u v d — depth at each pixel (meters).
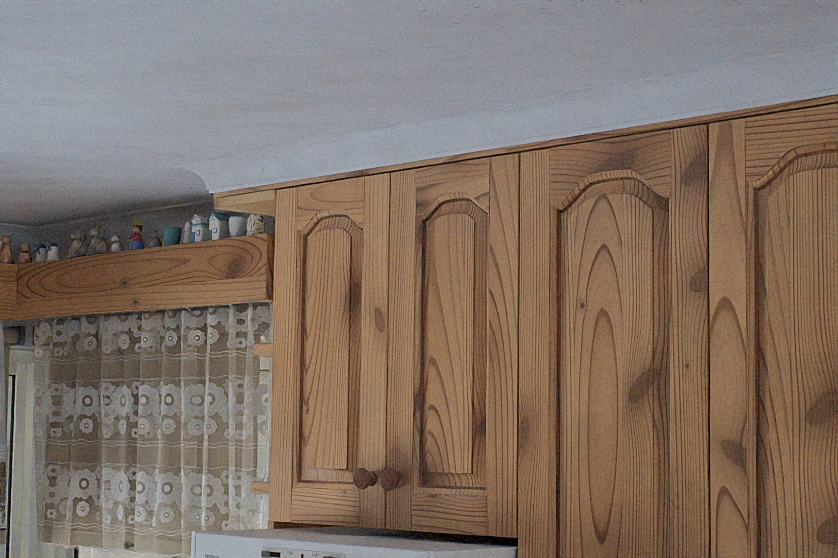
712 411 2.284
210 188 3.134
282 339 2.960
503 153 2.610
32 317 3.900
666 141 2.378
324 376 2.871
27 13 2.032
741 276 2.267
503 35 2.112
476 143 2.638
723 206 2.298
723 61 2.241
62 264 3.825
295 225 2.960
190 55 2.246
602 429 2.420
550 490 2.486
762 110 2.264
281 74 2.356
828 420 2.152
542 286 2.526
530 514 2.507
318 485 2.865
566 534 2.454
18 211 3.846
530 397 2.526
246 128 2.773
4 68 2.340
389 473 2.691
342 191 2.876
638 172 2.410
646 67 2.282
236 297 3.349
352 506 2.794
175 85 2.439
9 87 2.469
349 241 2.853
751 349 2.251
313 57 2.248
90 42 2.179
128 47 2.204
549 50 2.190
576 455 2.452
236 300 3.348
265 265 3.290
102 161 3.127
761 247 2.261
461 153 2.670
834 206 2.171
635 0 1.936
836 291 2.159
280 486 2.932
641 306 2.387
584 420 2.446
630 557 2.365
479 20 2.038
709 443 2.288
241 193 3.080
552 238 2.523
